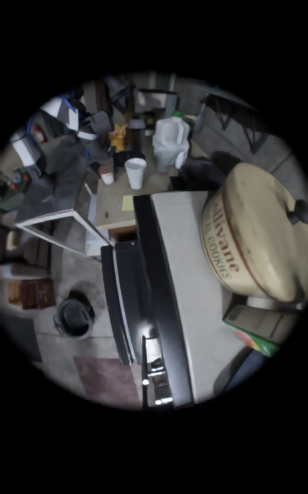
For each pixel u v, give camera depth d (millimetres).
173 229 142
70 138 482
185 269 125
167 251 133
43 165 283
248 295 91
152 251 133
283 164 148
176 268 125
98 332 925
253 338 55
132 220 378
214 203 112
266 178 86
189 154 561
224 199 91
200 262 129
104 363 787
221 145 344
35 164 242
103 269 380
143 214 149
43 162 279
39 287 821
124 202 400
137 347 288
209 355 88
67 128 395
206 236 122
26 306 738
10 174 1192
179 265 127
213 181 303
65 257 1179
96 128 210
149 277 122
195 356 88
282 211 68
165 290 118
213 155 415
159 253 132
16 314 821
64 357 745
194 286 119
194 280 121
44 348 738
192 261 129
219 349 90
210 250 117
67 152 485
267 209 65
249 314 78
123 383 696
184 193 164
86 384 632
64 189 372
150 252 132
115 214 383
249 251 63
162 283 121
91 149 273
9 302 703
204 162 334
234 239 79
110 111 997
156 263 128
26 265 699
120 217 380
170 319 107
